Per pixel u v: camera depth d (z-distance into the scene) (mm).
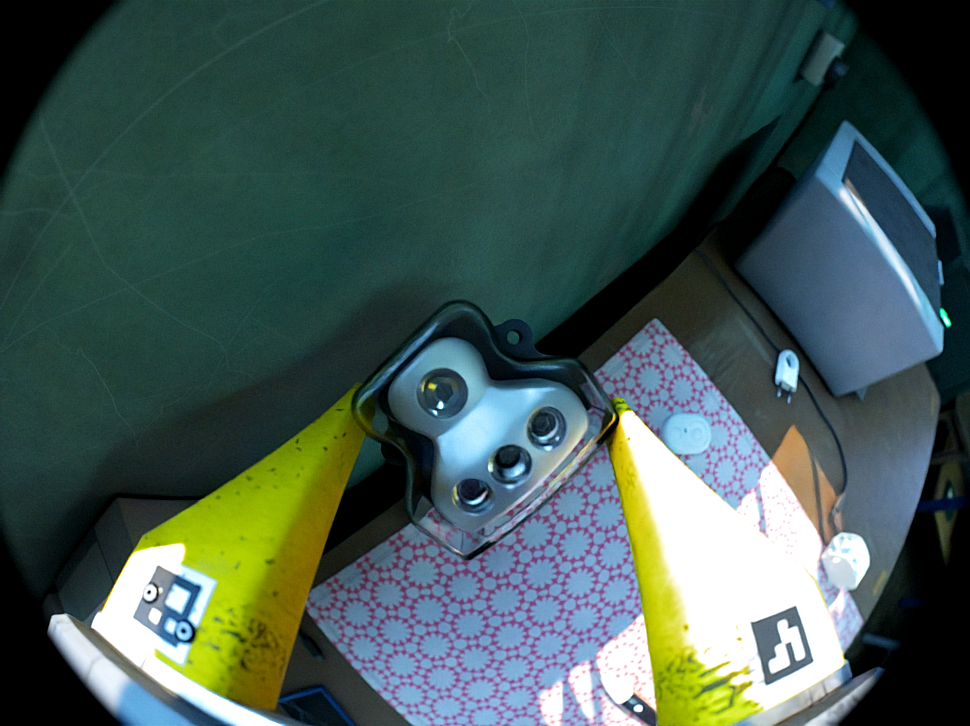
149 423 86
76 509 71
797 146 802
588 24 78
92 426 65
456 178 109
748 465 298
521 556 284
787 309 325
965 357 314
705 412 320
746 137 334
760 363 336
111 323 55
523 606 268
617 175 187
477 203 128
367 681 240
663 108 151
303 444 77
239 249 74
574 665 244
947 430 549
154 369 76
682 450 298
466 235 141
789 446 301
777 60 183
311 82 53
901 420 290
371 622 263
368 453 296
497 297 217
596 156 153
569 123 119
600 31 83
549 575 277
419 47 61
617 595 266
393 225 109
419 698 234
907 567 671
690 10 87
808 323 304
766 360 336
